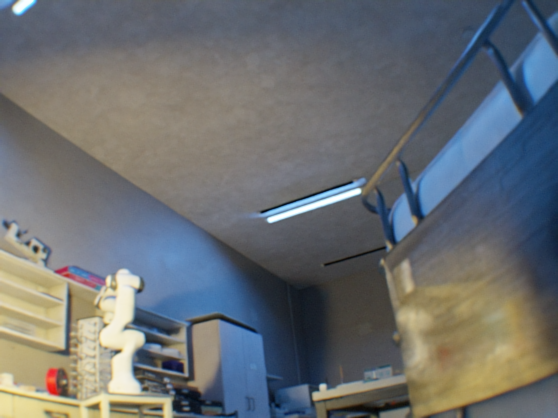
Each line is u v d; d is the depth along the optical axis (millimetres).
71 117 3741
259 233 6012
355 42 3397
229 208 5379
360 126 4309
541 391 728
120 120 3869
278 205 5401
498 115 890
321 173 4944
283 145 4450
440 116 4274
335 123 4237
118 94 3596
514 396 796
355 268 7465
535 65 779
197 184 4874
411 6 3112
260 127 4180
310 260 6967
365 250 6870
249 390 4715
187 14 3014
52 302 3121
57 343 3058
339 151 4628
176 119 3955
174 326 4395
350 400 2112
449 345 965
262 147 4443
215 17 3068
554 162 702
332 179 5070
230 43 3293
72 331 3401
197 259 5413
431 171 1143
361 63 3598
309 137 4383
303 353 7386
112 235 4194
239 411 4412
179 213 5355
